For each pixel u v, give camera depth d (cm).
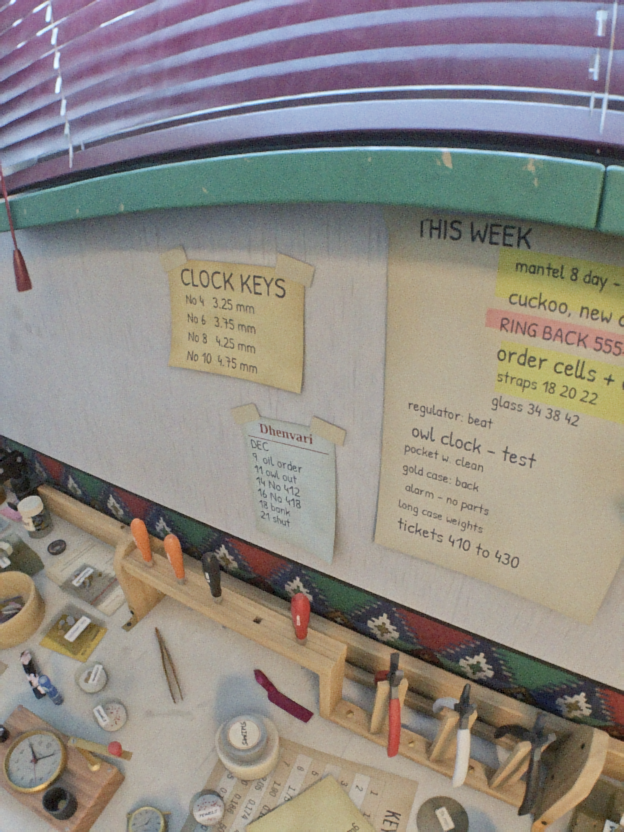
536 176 17.2
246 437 48.0
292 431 44.3
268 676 56.5
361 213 29.2
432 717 51.2
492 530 38.2
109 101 27.8
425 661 53.3
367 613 54.0
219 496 56.4
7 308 59.0
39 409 69.8
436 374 33.4
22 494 78.1
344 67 20.2
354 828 41.9
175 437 54.5
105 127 29.4
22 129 33.2
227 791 45.4
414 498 40.9
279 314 37.5
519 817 41.4
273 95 22.8
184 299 41.7
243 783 46.1
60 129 31.7
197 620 63.5
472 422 34.0
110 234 41.6
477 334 30.0
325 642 46.8
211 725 51.5
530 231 24.3
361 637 54.3
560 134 16.9
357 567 50.4
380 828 41.9
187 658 58.7
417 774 46.1
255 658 58.6
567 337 26.8
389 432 38.6
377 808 43.5
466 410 33.7
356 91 23.3
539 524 35.4
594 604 35.2
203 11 20.9
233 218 34.3
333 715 50.9
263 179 24.0
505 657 46.0
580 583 35.4
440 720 50.6
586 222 17.3
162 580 54.0
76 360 56.7
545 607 39.8
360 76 20.1
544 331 27.4
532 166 17.1
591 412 28.5
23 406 72.5
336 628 55.5
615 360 25.8
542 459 32.5
